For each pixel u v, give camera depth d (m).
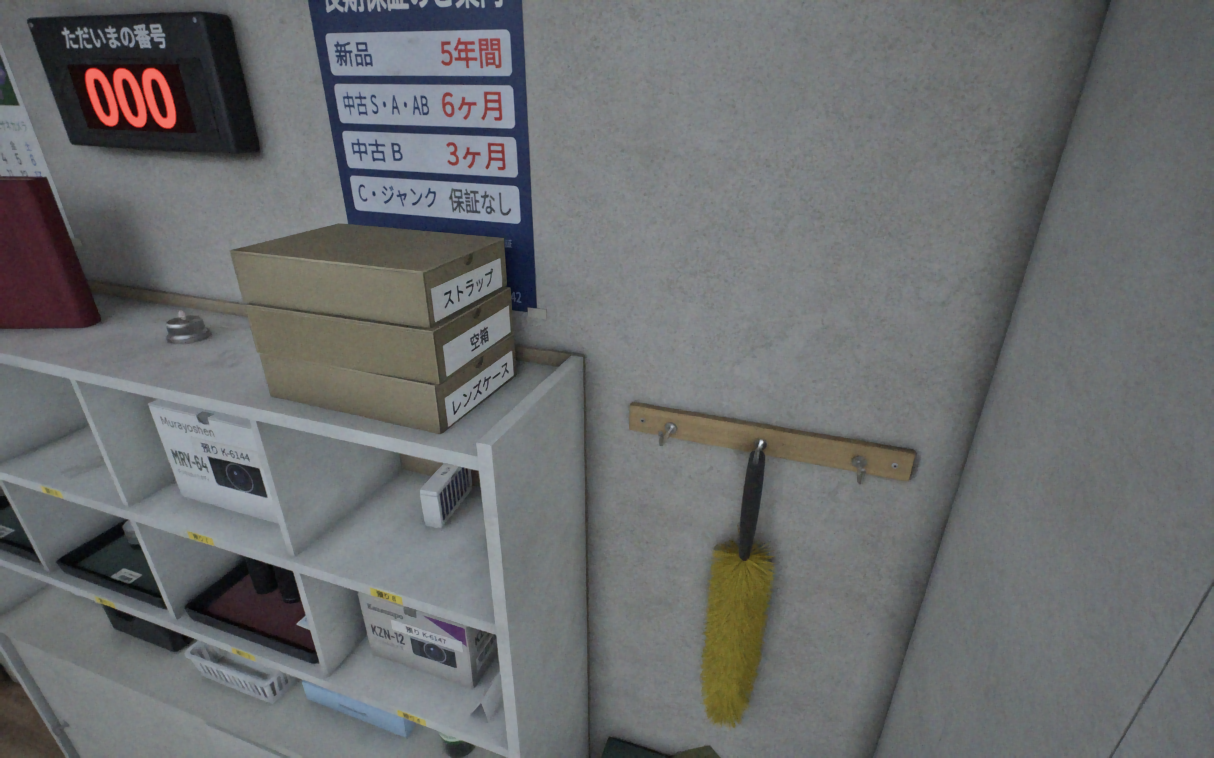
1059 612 0.414
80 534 1.156
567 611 0.914
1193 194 0.338
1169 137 0.373
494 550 0.664
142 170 0.953
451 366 0.652
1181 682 0.285
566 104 0.690
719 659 0.867
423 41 0.715
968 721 0.552
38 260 0.890
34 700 1.418
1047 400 0.493
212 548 1.066
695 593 0.929
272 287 0.663
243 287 0.677
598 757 1.189
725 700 0.886
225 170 0.897
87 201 1.025
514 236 0.781
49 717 1.454
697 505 0.859
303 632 0.996
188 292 1.034
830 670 0.902
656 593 0.956
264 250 0.662
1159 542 0.318
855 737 0.940
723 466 0.818
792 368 0.729
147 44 0.796
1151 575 0.321
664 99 0.653
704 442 0.799
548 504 0.772
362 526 0.884
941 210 0.609
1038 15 0.524
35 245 0.881
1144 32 0.428
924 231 0.621
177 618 1.023
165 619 1.024
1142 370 0.361
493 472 0.616
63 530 1.128
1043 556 0.453
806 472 0.780
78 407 1.120
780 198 0.655
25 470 1.002
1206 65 0.346
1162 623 0.305
